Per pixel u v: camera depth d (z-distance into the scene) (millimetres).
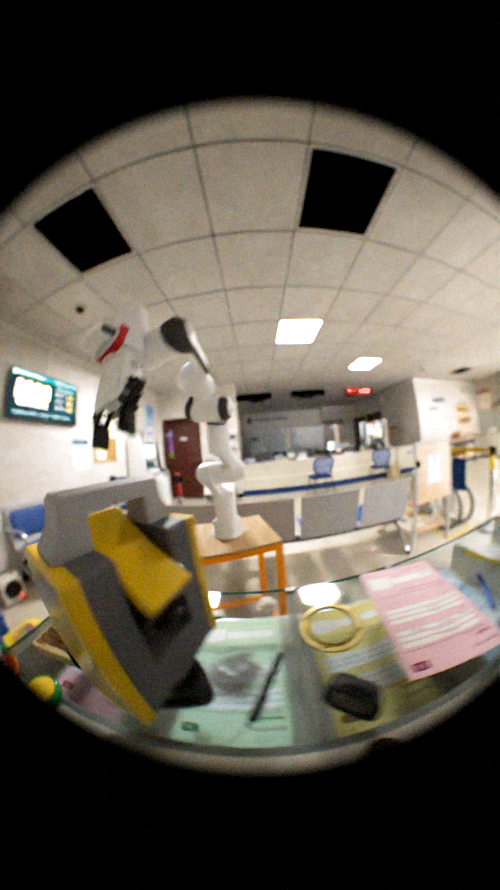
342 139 299
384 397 6063
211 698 133
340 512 1417
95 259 851
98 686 80
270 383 4771
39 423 1425
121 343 285
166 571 162
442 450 1417
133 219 673
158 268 1139
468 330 1865
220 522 868
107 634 86
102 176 342
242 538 852
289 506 1395
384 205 634
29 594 758
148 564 158
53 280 836
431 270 1075
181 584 157
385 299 1631
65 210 418
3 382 966
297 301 1788
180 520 217
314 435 8677
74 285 985
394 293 1509
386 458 3807
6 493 956
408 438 5011
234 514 891
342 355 3235
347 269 1289
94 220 572
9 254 428
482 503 1692
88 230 617
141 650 105
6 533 860
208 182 561
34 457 1336
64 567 92
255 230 936
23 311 931
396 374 4276
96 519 168
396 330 2248
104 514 181
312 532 1443
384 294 1547
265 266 1295
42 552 93
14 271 560
